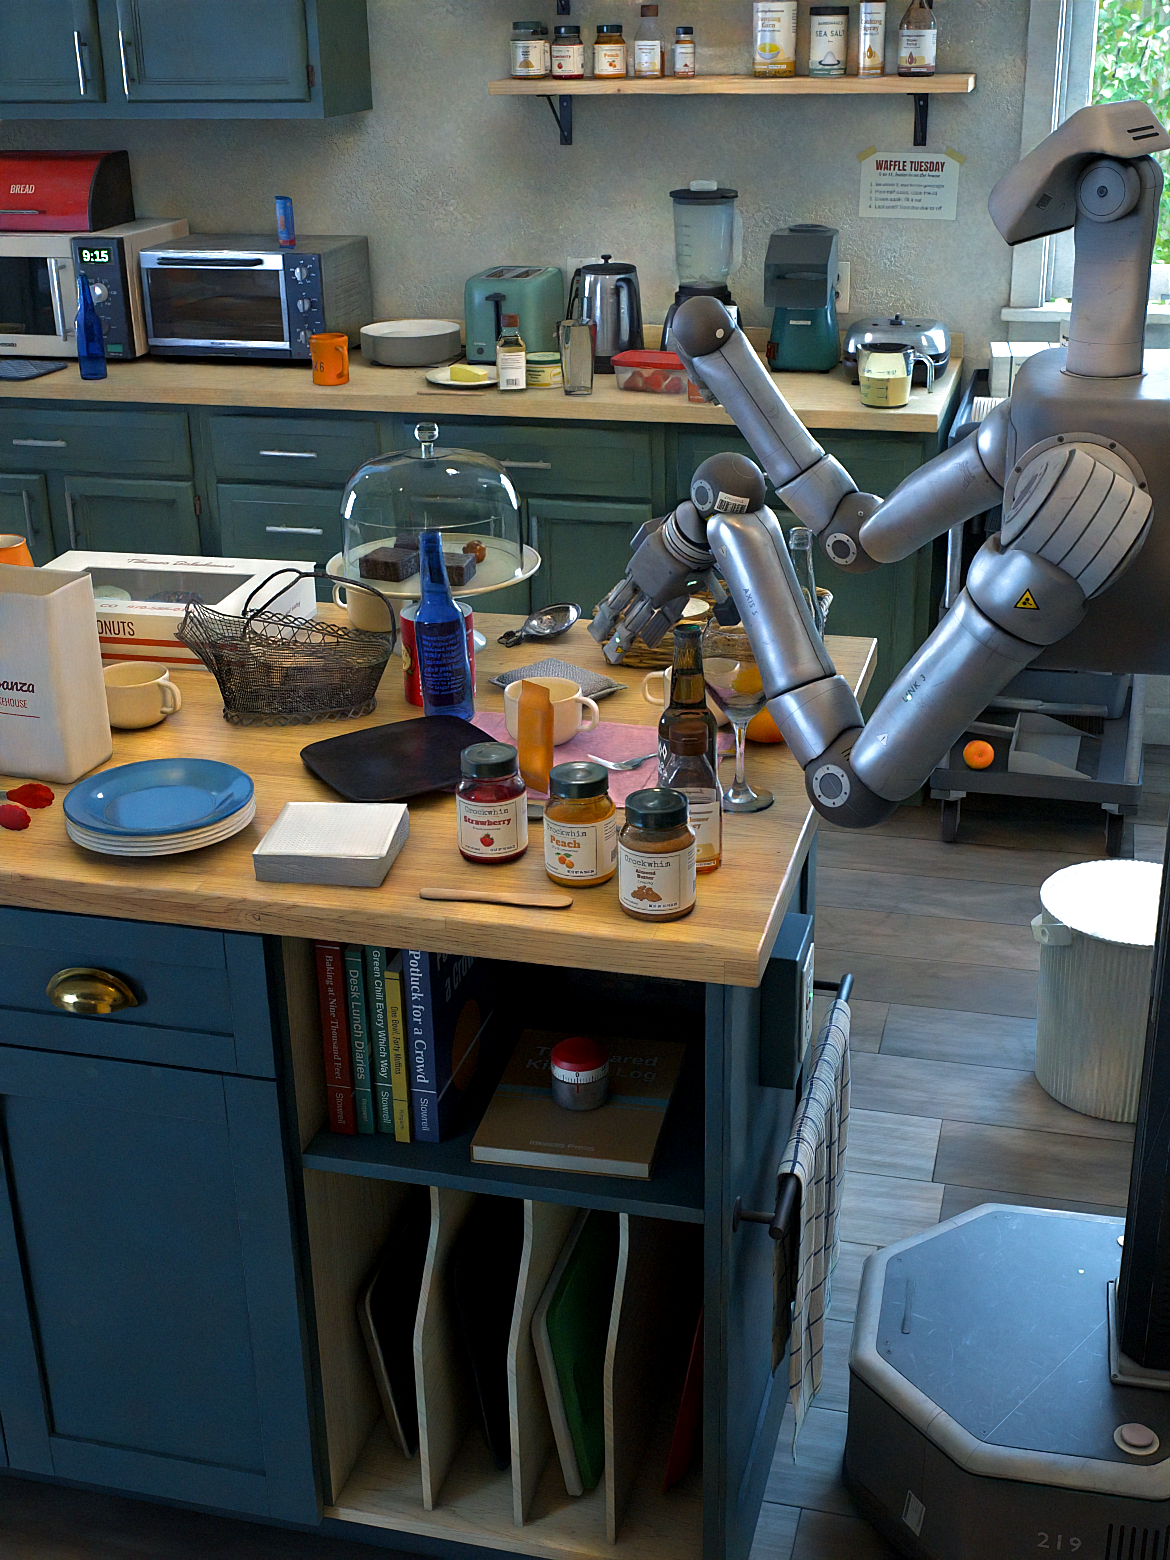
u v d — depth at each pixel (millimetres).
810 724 1821
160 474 4351
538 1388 2183
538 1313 2127
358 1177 2191
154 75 4278
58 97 4345
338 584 2422
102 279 4396
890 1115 3136
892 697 1765
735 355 2267
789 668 1833
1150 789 4345
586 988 2287
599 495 4100
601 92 4153
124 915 1903
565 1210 2239
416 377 4271
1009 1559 2096
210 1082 1982
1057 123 4216
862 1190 2946
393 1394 2288
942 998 3487
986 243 4264
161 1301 2130
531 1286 2113
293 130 4569
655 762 2143
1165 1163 2051
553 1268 2205
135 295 4451
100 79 4310
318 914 1842
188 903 1877
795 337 4197
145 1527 2334
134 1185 2074
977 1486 2067
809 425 3896
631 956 1771
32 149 4757
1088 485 1614
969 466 2128
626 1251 2074
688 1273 2459
